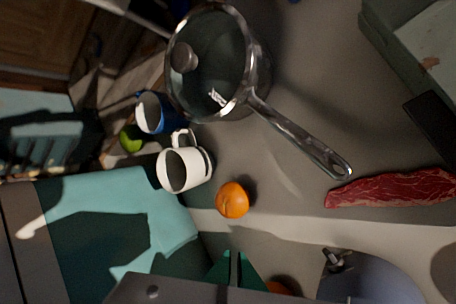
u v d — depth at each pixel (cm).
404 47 16.0
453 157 15.8
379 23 18.6
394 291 21.1
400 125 23.9
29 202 26.9
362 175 26.5
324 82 27.8
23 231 25.1
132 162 55.9
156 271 33.9
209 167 38.2
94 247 29.5
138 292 10.6
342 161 20.0
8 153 167.4
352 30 25.5
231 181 35.3
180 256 38.3
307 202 30.8
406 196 23.5
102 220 32.0
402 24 16.0
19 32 139.1
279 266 34.4
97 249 29.6
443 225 22.7
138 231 35.1
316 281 31.2
